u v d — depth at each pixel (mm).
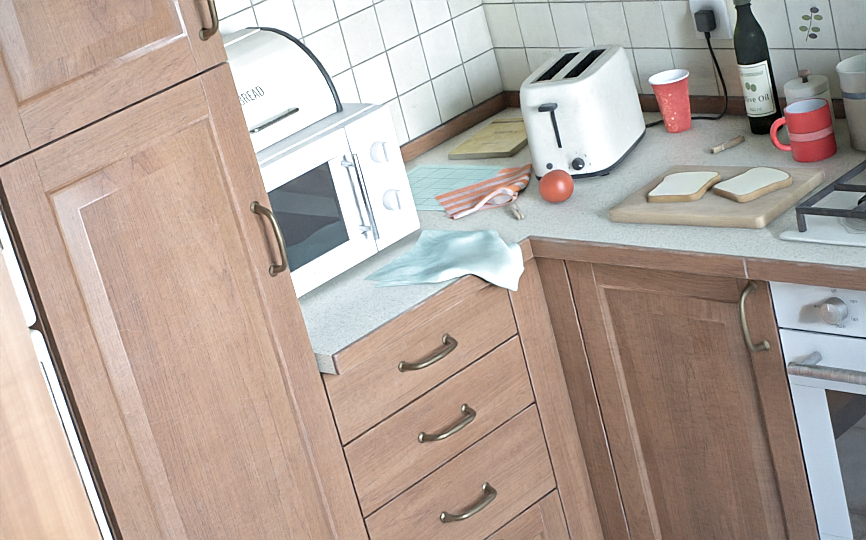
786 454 3385
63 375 2957
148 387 3054
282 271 3181
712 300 3366
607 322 3565
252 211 3160
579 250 3463
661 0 3927
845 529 3361
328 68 3995
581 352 3645
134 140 2995
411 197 3672
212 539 3166
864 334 3150
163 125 3029
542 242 3521
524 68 4273
